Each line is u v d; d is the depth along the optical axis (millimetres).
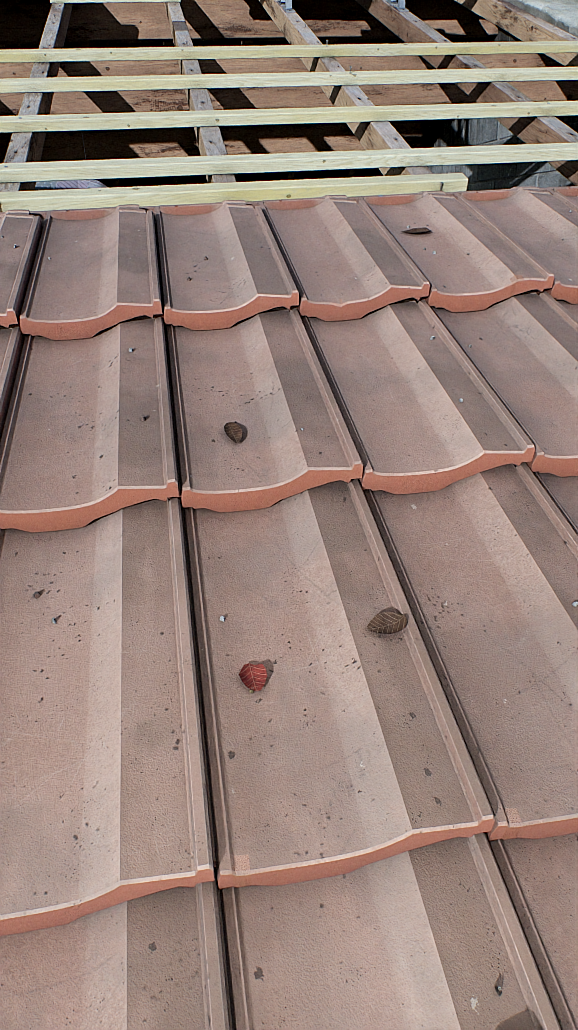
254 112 1792
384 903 481
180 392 866
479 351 968
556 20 3010
